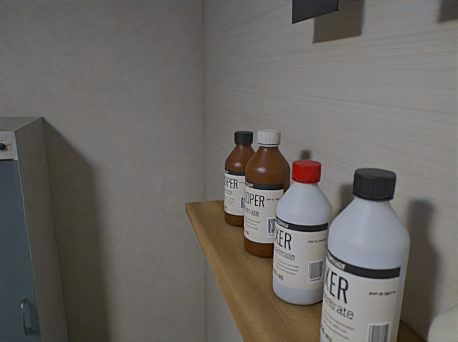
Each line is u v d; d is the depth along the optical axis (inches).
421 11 14.75
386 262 11.87
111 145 55.72
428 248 15.11
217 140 49.88
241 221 26.71
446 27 13.66
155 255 61.92
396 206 16.80
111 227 58.75
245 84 36.88
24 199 41.04
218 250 23.29
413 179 15.69
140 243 60.70
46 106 52.06
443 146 14.09
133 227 59.72
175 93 56.41
